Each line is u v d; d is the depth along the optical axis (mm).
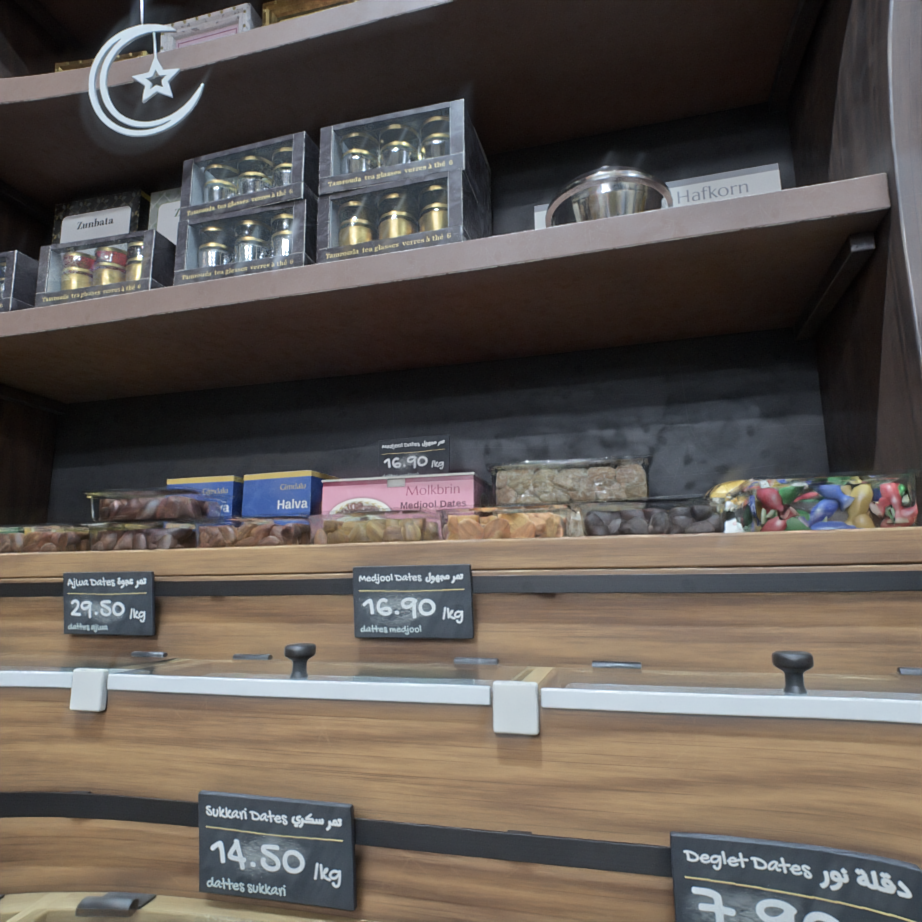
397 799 422
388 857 417
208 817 436
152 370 1070
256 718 459
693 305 839
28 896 477
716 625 525
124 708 490
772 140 974
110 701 494
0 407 1151
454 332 915
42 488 1222
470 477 832
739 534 532
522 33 856
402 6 826
